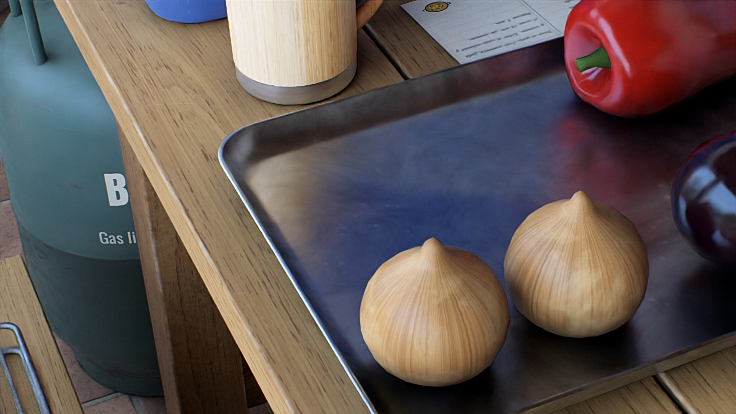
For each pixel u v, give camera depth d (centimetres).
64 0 106.8
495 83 94.7
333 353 77.5
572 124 91.6
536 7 103.0
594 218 74.4
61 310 169.4
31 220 162.7
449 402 73.7
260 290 81.5
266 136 90.2
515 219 84.6
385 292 72.7
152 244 136.2
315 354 77.4
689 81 89.2
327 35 92.1
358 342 77.3
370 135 91.4
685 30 88.7
